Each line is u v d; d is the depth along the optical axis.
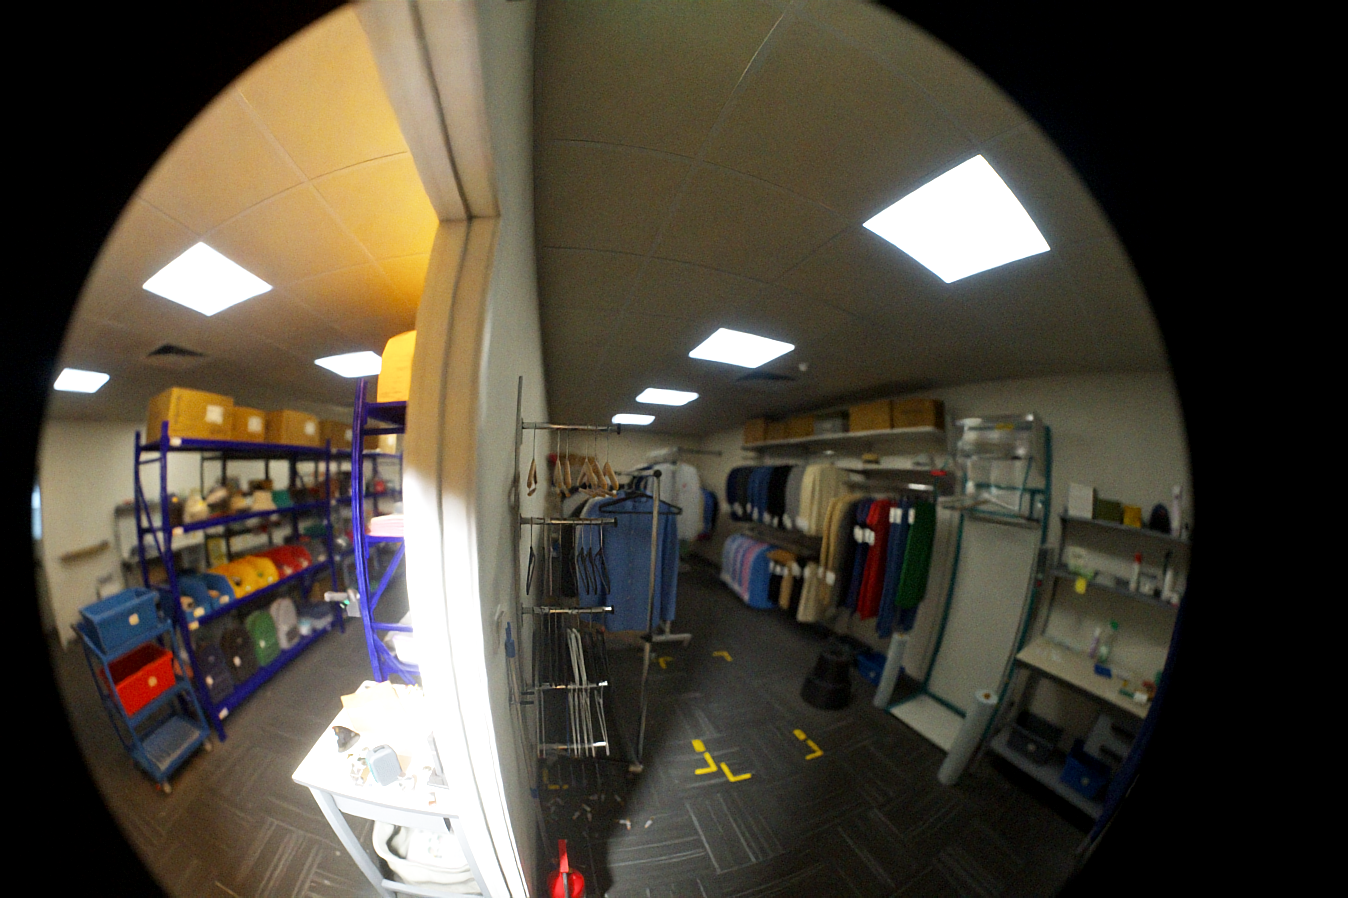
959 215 0.480
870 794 1.321
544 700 2.485
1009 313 0.789
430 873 0.824
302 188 0.499
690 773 1.756
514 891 0.637
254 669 1.687
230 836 0.554
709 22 0.190
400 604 4.078
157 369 1.020
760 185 0.732
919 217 0.595
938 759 1.379
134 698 0.491
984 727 1.058
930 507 2.087
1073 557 0.896
